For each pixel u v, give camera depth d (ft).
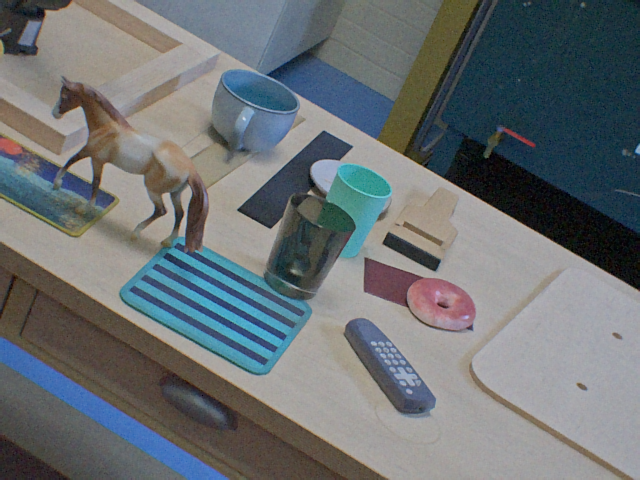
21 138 7.017
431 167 14.003
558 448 6.672
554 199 15.749
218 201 7.240
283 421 6.127
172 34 8.234
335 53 16.474
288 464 6.405
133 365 6.516
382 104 16.241
